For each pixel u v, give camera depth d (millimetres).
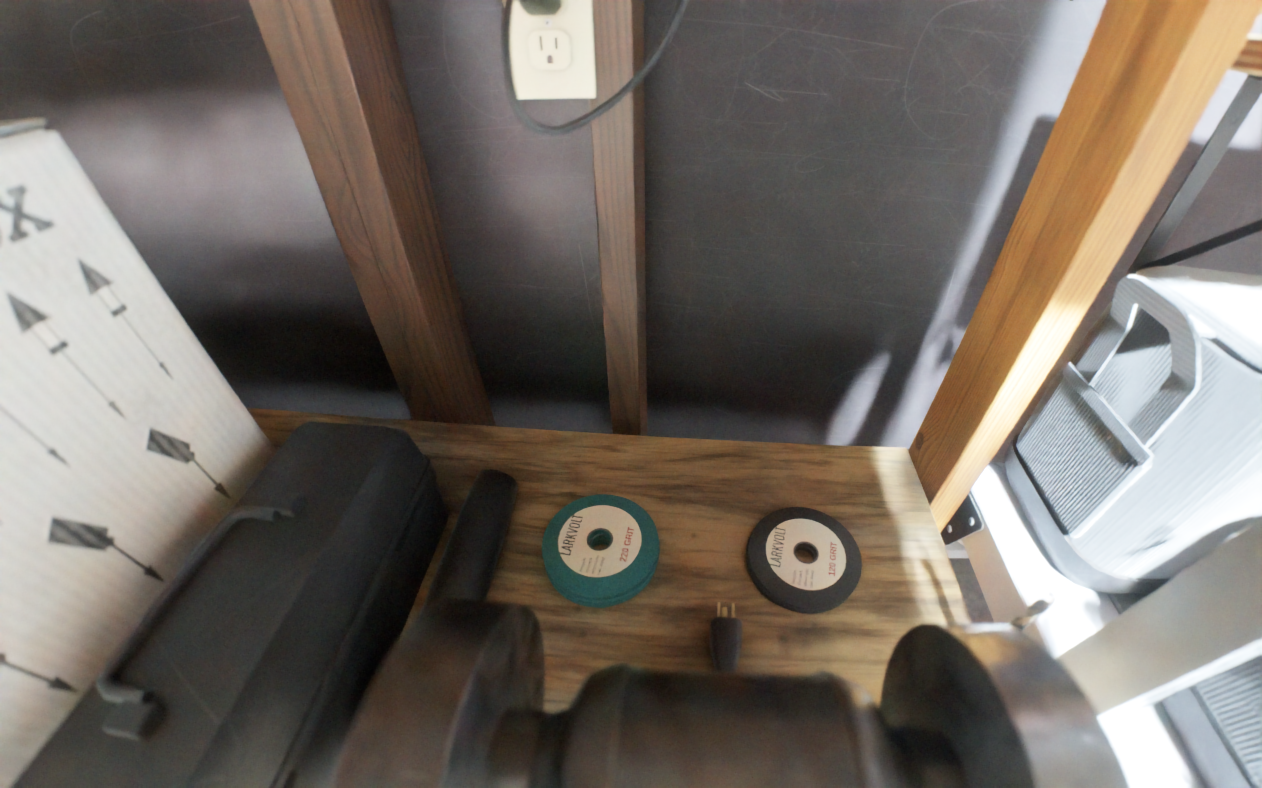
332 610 301
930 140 454
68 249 247
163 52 422
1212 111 403
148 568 299
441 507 466
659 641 399
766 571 440
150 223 554
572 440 580
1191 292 332
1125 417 369
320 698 279
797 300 590
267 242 569
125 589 282
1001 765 179
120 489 282
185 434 330
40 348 235
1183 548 352
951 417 483
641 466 552
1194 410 309
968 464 465
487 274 589
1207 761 292
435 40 419
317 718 276
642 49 409
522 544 469
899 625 408
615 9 332
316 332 663
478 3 398
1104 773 159
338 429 397
